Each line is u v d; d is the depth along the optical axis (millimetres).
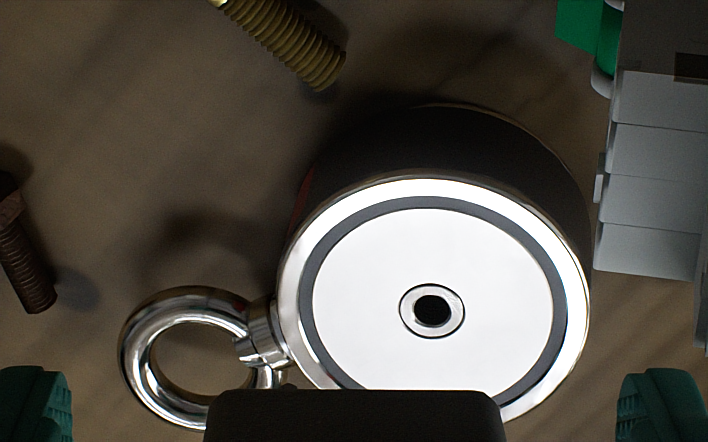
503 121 327
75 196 352
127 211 353
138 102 339
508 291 318
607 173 262
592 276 349
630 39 262
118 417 382
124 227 355
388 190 309
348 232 315
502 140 321
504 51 324
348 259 318
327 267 319
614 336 356
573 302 317
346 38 326
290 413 178
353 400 181
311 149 340
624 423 276
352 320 325
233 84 334
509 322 321
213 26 328
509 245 312
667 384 267
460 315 322
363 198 310
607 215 266
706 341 251
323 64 319
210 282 360
